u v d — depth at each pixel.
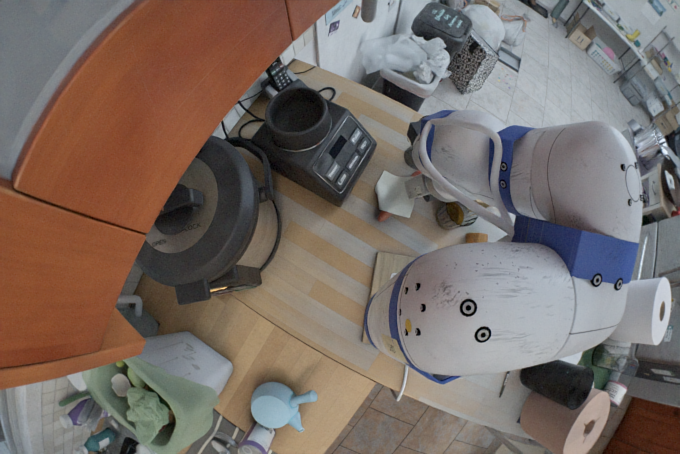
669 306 0.325
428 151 0.265
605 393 0.313
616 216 0.091
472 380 0.530
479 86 1.694
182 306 0.576
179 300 0.347
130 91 0.082
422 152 0.216
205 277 0.355
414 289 0.140
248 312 0.574
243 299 0.580
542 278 0.106
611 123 1.743
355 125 0.536
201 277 0.353
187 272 0.346
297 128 0.510
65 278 0.084
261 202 0.439
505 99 1.738
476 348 0.104
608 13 1.270
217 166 0.374
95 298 0.110
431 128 0.255
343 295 0.580
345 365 0.549
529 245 0.128
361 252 0.599
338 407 0.527
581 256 0.102
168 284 0.353
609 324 0.097
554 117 1.718
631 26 1.155
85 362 0.111
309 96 0.494
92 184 0.086
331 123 0.509
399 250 0.598
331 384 0.539
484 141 0.205
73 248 0.086
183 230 0.352
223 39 0.111
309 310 0.575
